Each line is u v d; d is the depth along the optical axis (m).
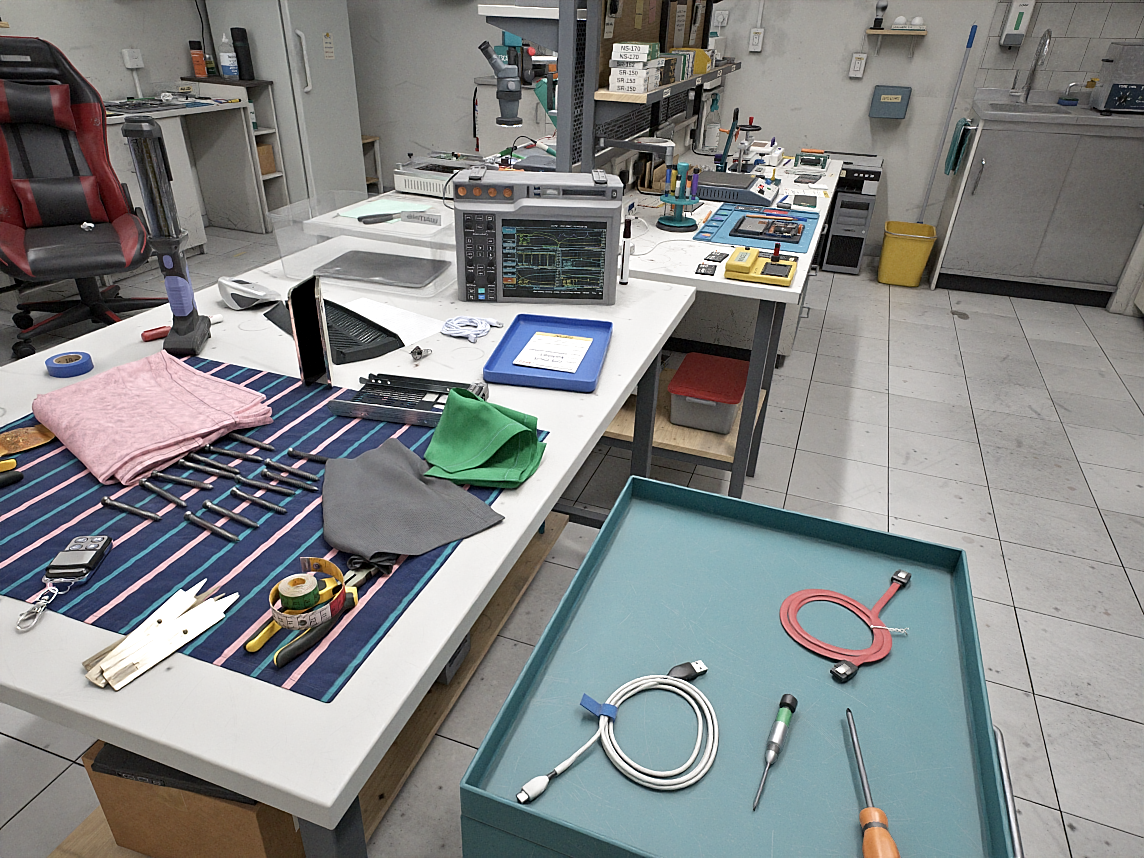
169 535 0.826
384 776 1.271
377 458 0.954
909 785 0.610
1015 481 2.489
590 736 0.638
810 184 2.675
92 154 3.201
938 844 0.569
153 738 0.608
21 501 0.873
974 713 0.668
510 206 1.417
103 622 0.713
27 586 0.752
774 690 0.688
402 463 0.956
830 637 0.748
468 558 0.809
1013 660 1.801
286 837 1.085
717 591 0.801
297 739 0.609
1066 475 2.532
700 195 2.440
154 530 0.832
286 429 1.033
